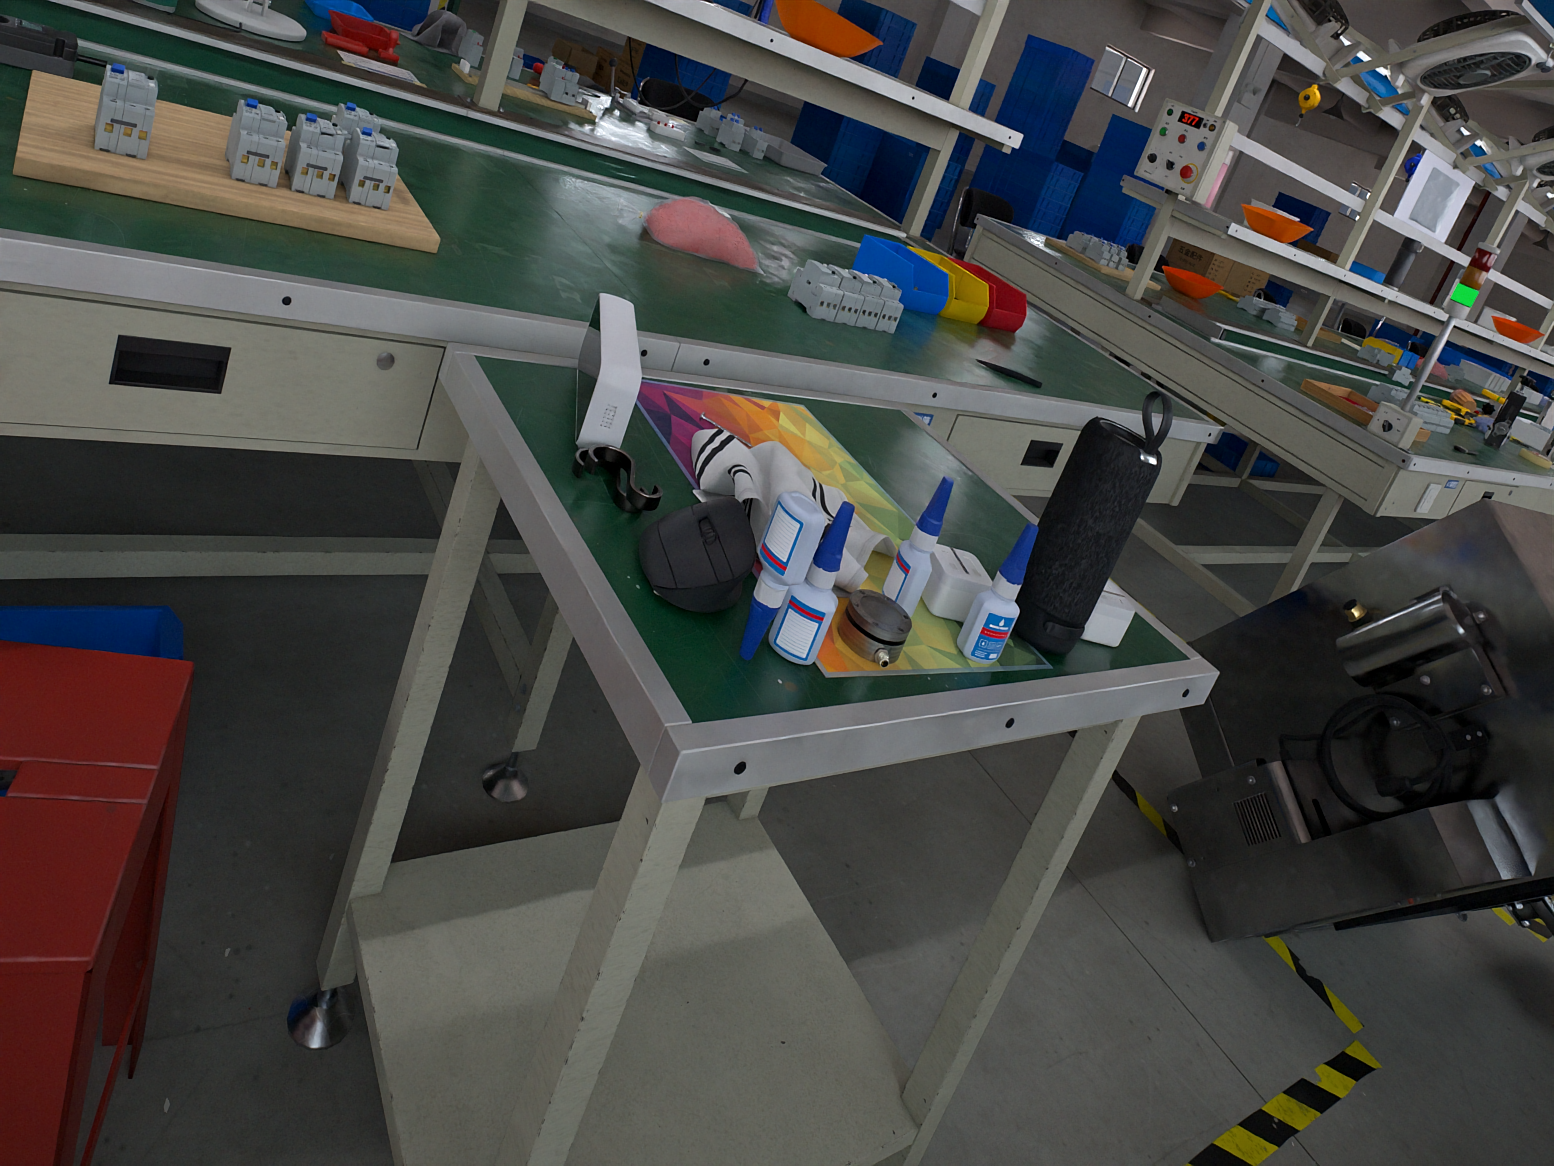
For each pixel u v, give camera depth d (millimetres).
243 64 1592
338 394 1010
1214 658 2031
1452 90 3511
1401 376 4436
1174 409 1980
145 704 818
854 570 790
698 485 878
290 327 961
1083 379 1902
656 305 1295
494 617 1569
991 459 1646
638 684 609
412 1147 870
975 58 2577
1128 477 803
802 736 623
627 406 834
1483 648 1631
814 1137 1012
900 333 1668
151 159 1019
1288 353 3748
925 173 2664
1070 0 16157
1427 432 2974
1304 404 2840
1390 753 1720
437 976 1011
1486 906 1958
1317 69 3503
